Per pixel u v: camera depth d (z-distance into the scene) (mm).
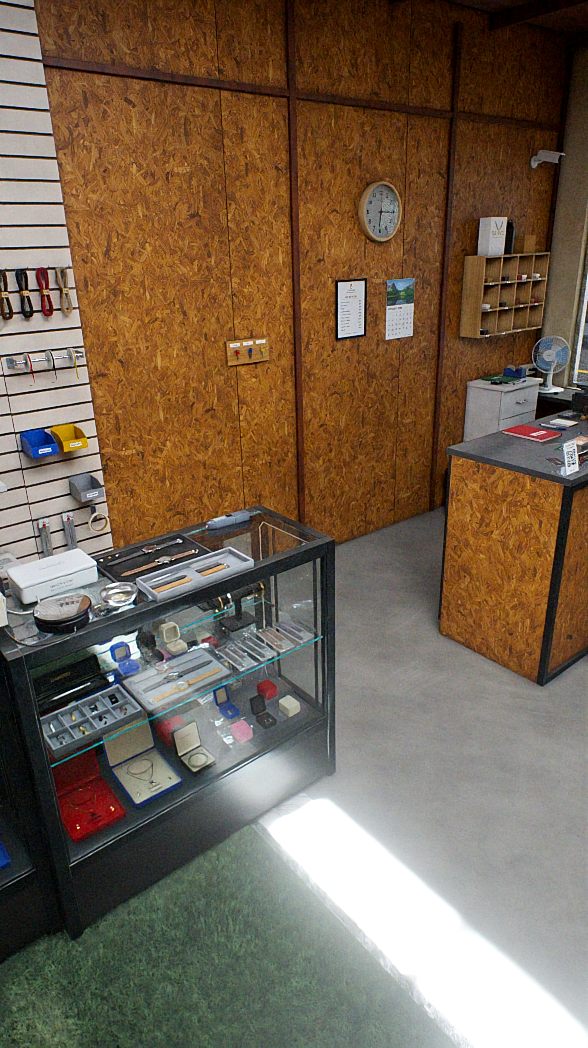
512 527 2777
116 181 2765
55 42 2484
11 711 1601
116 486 3166
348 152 3450
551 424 3248
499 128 4099
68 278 2717
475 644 3116
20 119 2450
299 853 2121
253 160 3127
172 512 3406
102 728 1771
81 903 1854
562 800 2294
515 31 3948
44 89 2470
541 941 1838
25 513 2886
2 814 1962
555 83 4304
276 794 2260
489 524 2867
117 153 2735
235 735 2177
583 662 3029
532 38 4054
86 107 2613
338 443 4009
